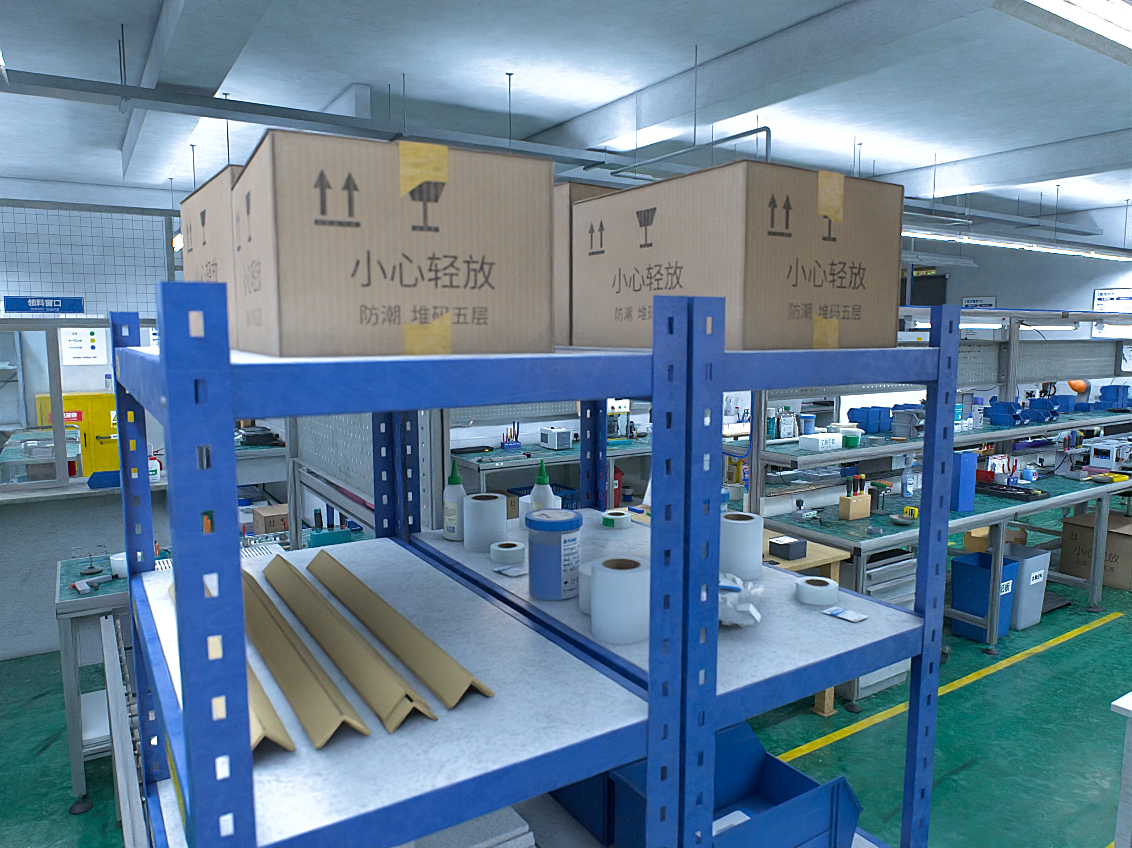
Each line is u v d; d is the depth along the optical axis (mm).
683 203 978
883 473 4619
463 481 6510
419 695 880
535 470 6876
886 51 3608
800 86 4134
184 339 569
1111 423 5519
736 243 906
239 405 596
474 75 4710
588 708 876
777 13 3788
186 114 4264
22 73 3696
